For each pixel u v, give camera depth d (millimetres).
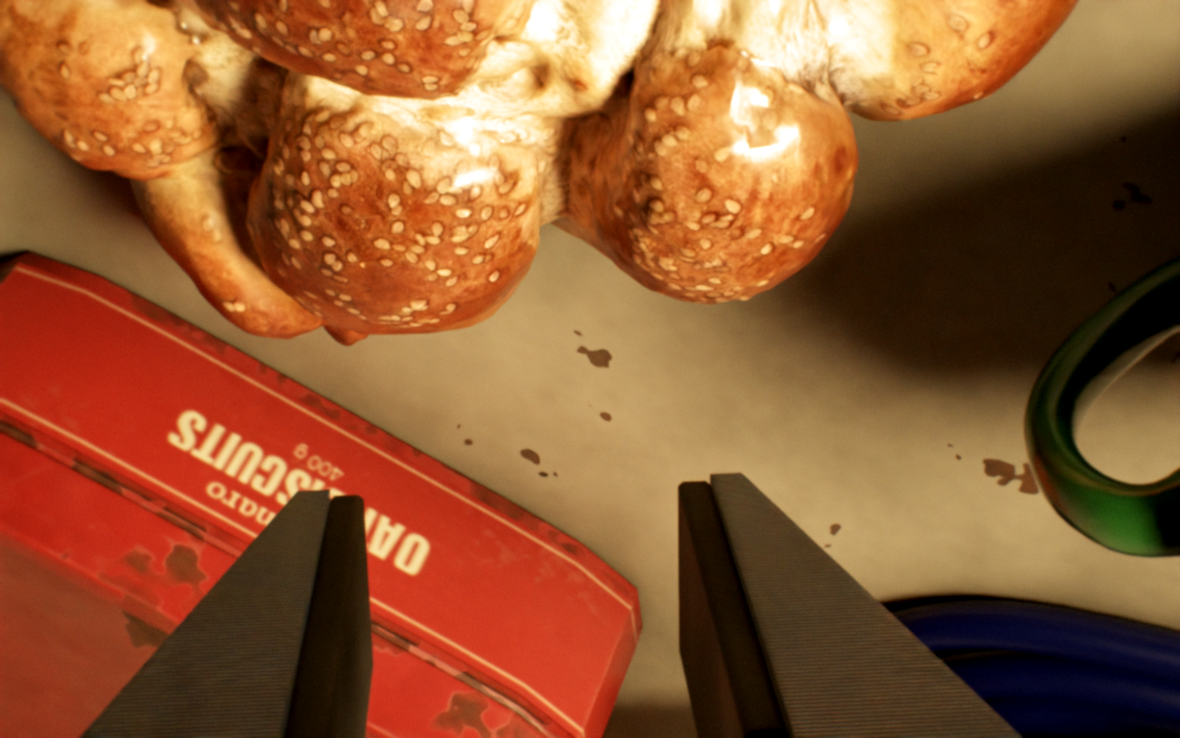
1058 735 500
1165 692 473
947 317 424
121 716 90
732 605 102
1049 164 388
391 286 366
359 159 350
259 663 95
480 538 505
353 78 331
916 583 489
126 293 504
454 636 486
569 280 453
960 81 334
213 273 406
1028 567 472
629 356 465
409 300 370
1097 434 434
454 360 486
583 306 458
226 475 485
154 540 466
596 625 510
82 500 464
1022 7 325
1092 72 370
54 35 366
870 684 91
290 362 506
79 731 511
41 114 379
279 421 500
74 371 485
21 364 481
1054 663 482
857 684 91
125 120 373
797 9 322
